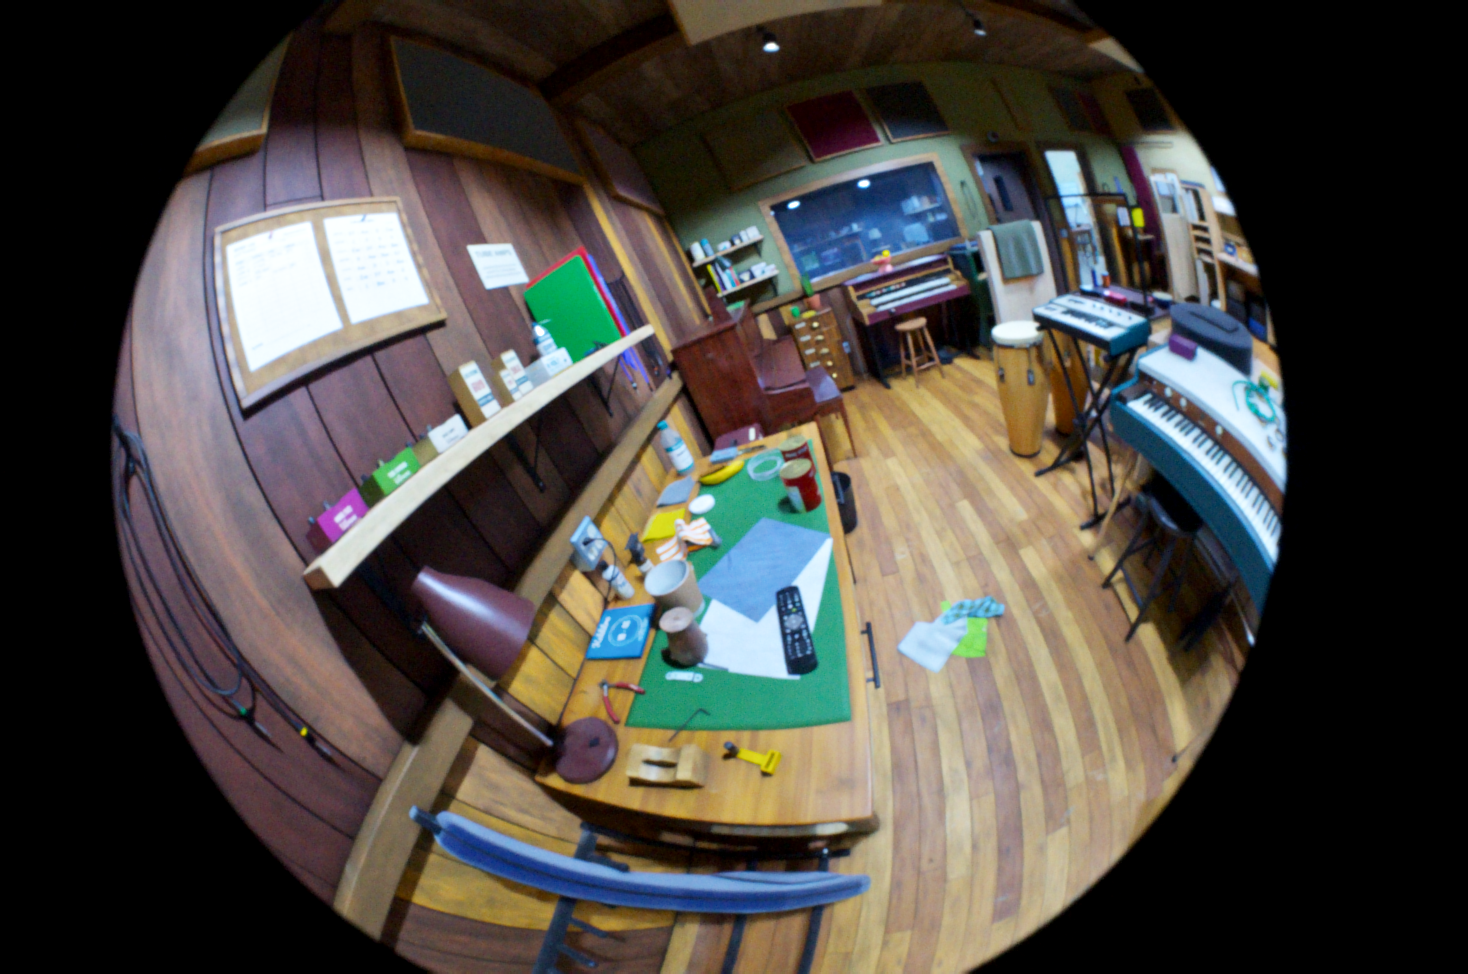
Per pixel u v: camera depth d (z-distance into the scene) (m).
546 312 0.977
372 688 0.325
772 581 0.729
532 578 0.697
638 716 0.550
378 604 0.403
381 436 0.499
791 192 2.944
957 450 1.967
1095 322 0.754
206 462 0.152
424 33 0.421
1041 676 0.701
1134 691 0.337
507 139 0.939
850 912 0.333
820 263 7.069
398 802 0.218
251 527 0.223
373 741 0.272
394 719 0.330
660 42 1.171
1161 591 0.406
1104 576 0.770
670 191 3.136
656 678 0.621
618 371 1.432
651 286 2.128
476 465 0.701
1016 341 1.292
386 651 0.380
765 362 2.407
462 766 0.386
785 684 0.507
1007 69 1.290
